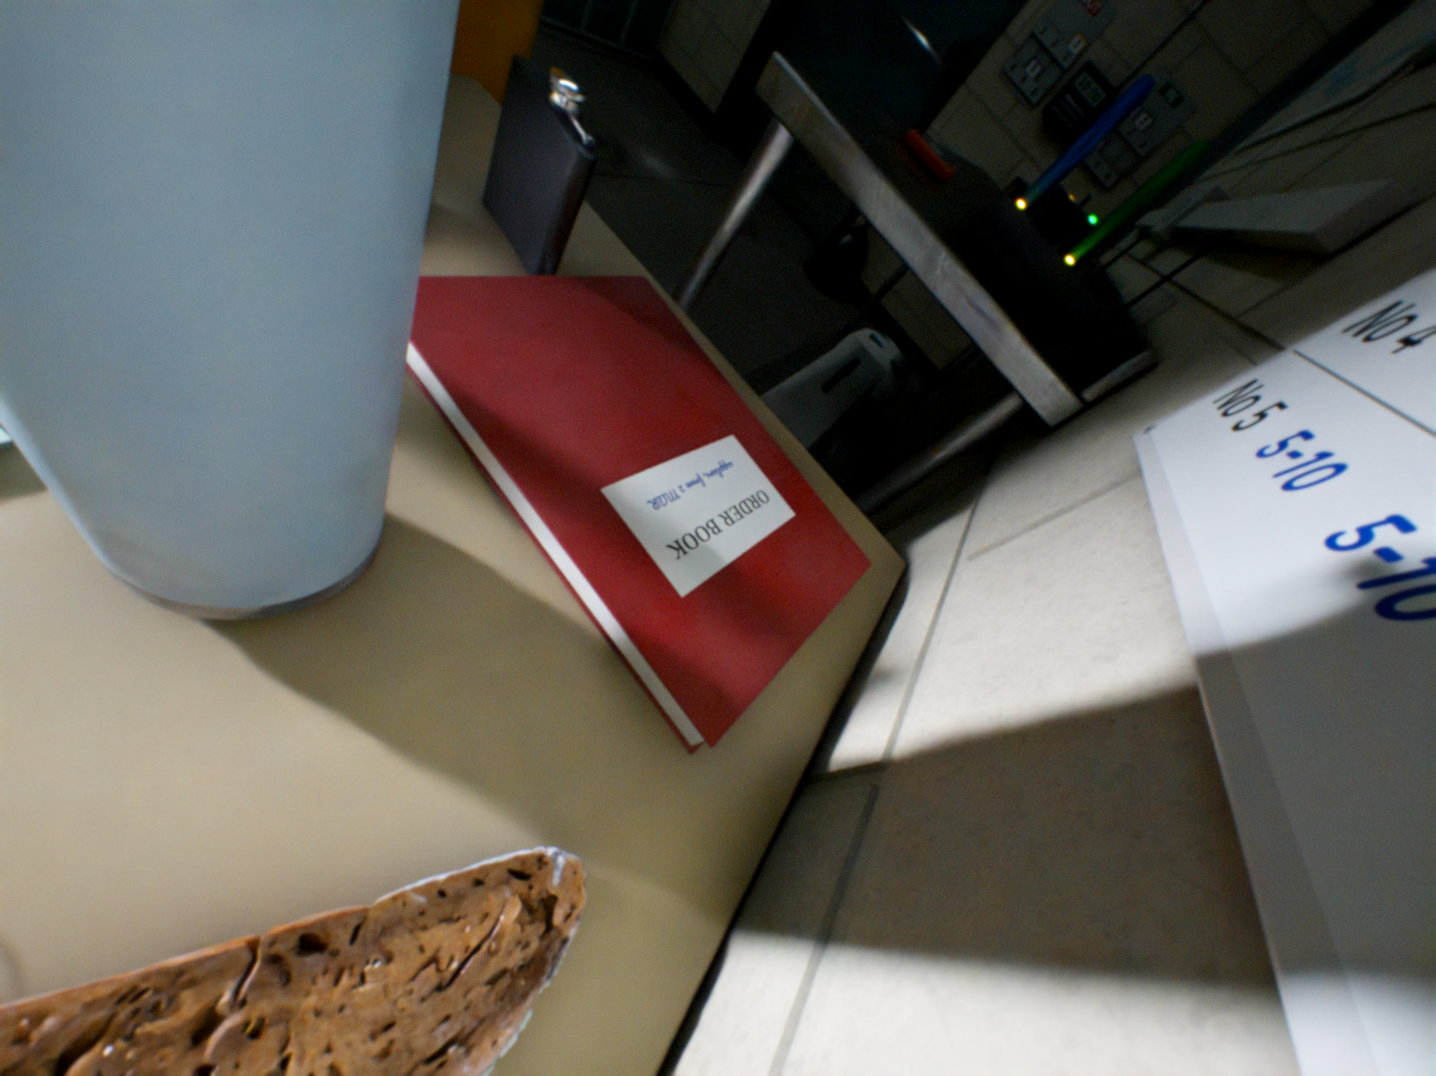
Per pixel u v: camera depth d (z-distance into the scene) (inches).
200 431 4.07
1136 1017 4.25
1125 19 80.20
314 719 7.08
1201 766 5.49
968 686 9.78
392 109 3.07
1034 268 21.94
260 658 7.07
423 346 10.07
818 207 120.96
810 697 12.44
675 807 9.29
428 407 10.45
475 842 7.41
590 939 7.62
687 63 115.13
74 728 5.86
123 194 2.66
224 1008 5.13
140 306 3.15
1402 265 10.76
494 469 10.18
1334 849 3.79
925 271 18.62
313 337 3.86
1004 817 6.78
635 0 102.44
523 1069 6.55
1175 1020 4.06
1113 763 6.27
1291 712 4.76
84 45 2.19
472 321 11.11
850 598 15.28
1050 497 14.19
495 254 13.89
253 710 6.78
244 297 3.33
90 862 5.48
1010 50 88.20
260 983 5.33
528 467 10.07
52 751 5.70
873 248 113.40
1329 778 4.15
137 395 3.66
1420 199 12.66
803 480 15.40
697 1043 7.43
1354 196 13.42
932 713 9.92
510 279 12.45
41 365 3.42
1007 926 5.61
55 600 6.26
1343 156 20.73
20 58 2.17
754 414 17.29
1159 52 79.99
